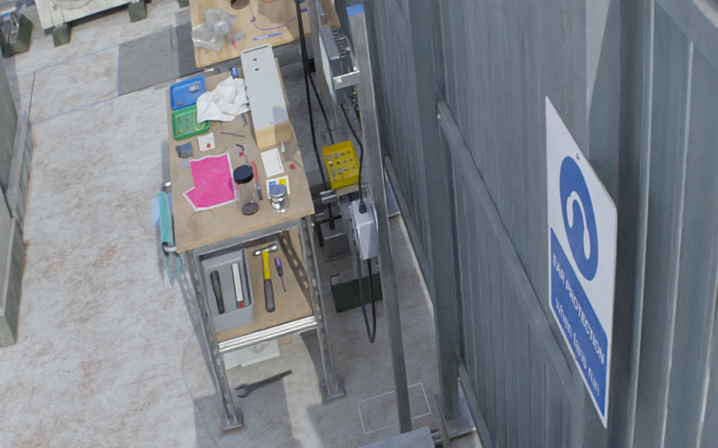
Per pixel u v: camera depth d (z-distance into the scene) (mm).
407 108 3723
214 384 3973
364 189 3948
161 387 4002
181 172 3642
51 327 4365
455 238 3255
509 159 2362
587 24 1396
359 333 4061
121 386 4037
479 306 3064
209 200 3484
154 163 5174
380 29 4013
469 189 2883
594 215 1520
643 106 1469
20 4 6993
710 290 1349
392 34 3758
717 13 1131
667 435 1609
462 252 3178
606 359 1589
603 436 1846
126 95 5736
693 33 1177
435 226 3196
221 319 3619
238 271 3844
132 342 4218
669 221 1447
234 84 3968
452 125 2879
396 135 4146
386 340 4009
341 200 3895
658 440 1677
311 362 3984
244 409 3854
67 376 4123
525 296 2337
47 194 5133
